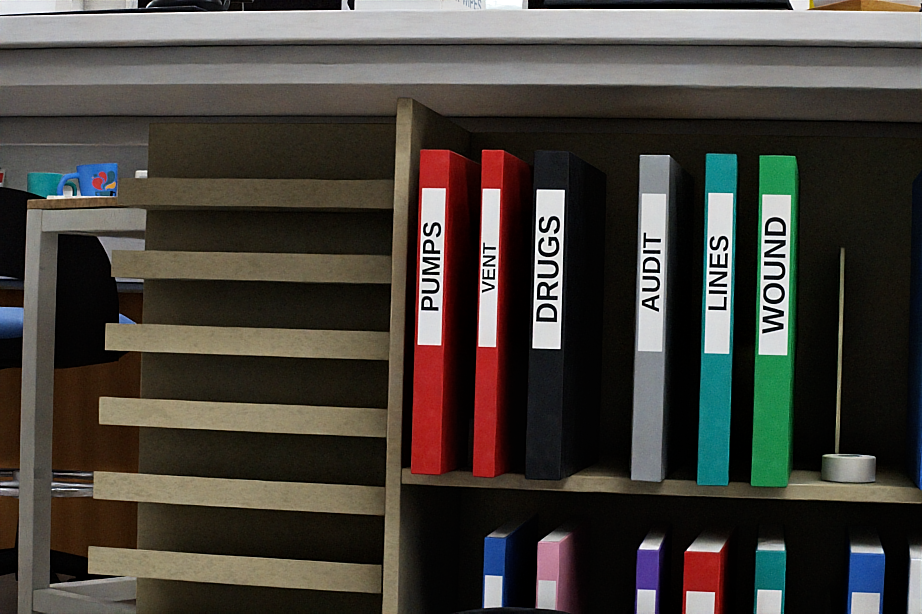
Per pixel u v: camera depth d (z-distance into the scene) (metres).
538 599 1.792
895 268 2.085
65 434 4.181
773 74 1.768
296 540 2.128
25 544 2.972
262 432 2.140
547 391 1.765
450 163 1.797
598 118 2.445
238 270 2.030
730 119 2.411
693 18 1.755
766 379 1.739
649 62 1.792
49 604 2.931
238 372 2.147
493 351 1.776
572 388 1.816
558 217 1.767
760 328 1.742
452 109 2.401
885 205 2.089
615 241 2.150
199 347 2.024
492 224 1.780
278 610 2.130
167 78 1.890
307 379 2.131
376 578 1.941
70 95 2.344
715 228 1.744
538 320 1.768
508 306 1.822
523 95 2.231
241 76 1.874
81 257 3.306
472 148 2.186
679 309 1.898
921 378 1.750
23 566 2.974
